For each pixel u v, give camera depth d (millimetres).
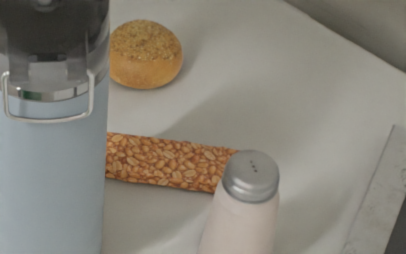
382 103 900
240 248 729
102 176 694
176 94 901
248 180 691
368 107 896
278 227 808
